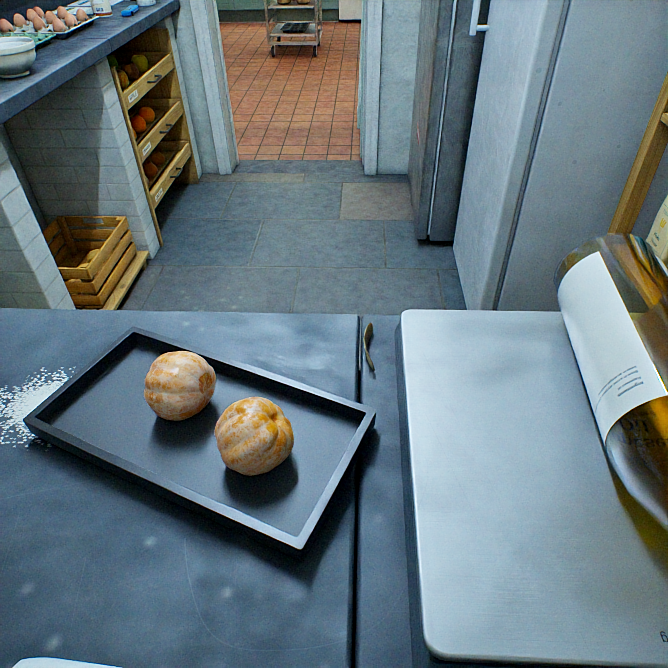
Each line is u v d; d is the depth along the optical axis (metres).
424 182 2.224
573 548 0.297
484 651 0.258
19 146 2.063
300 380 0.554
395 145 2.946
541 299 1.755
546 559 0.293
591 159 1.432
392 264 2.332
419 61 2.407
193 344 0.600
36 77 1.470
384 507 0.439
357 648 0.360
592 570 0.288
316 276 2.271
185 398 0.469
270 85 4.457
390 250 2.422
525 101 1.342
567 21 1.221
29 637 0.367
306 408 0.514
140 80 2.203
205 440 0.486
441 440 0.356
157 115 2.652
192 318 0.636
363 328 0.618
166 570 0.402
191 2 2.514
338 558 0.407
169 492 0.428
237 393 0.531
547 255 1.640
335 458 0.469
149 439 0.488
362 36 2.776
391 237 2.510
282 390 0.523
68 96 1.926
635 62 1.270
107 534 0.425
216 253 2.427
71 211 2.245
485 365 0.411
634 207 1.388
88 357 0.586
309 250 2.433
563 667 0.260
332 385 0.547
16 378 0.563
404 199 2.810
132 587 0.392
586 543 0.299
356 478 0.514
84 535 0.425
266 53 5.311
